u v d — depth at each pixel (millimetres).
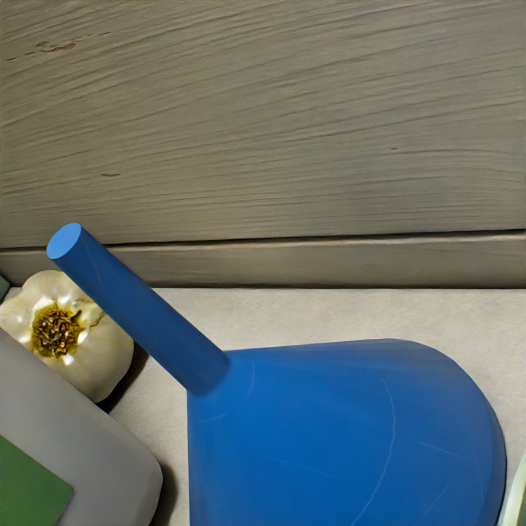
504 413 274
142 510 306
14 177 371
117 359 357
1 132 347
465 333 298
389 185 286
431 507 247
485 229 286
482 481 253
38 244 412
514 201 270
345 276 337
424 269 315
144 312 227
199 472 255
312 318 337
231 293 366
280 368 250
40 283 363
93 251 217
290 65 260
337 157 285
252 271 359
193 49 270
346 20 239
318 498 243
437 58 237
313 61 256
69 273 218
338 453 245
